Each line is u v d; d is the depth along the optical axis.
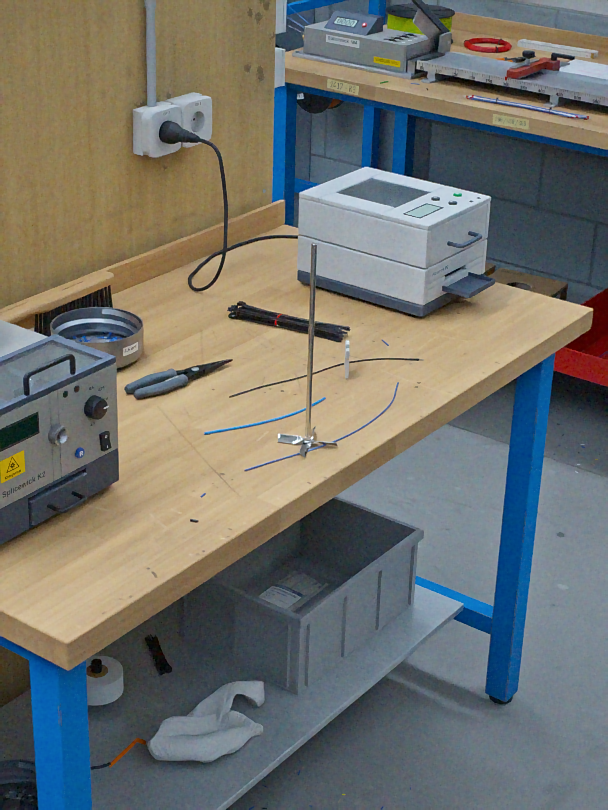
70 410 1.915
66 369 2.012
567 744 2.922
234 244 2.925
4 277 2.488
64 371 2.015
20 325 2.504
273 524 2.006
